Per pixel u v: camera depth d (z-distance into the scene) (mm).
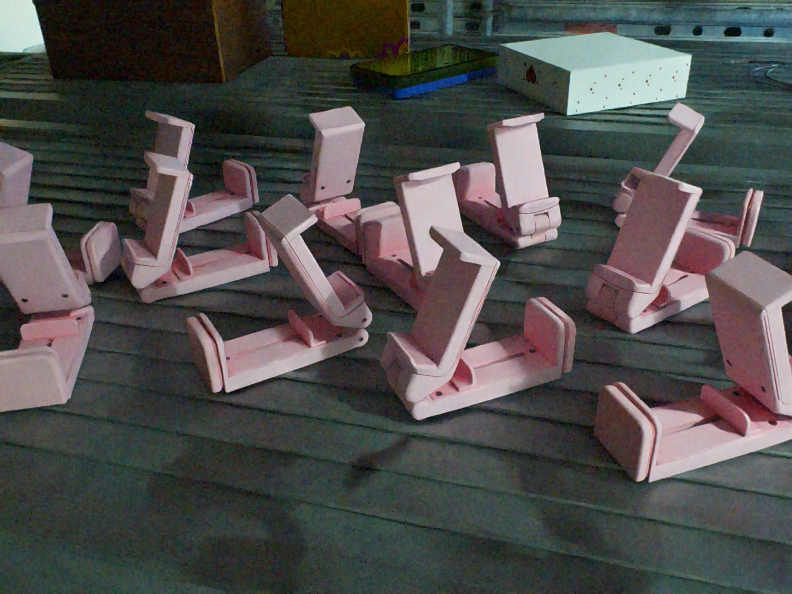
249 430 404
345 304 449
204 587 313
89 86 1066
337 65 1136
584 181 703
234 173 661
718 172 696
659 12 2711
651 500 352
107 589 336
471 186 638
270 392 433
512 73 969
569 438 391
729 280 347
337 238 596
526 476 368
